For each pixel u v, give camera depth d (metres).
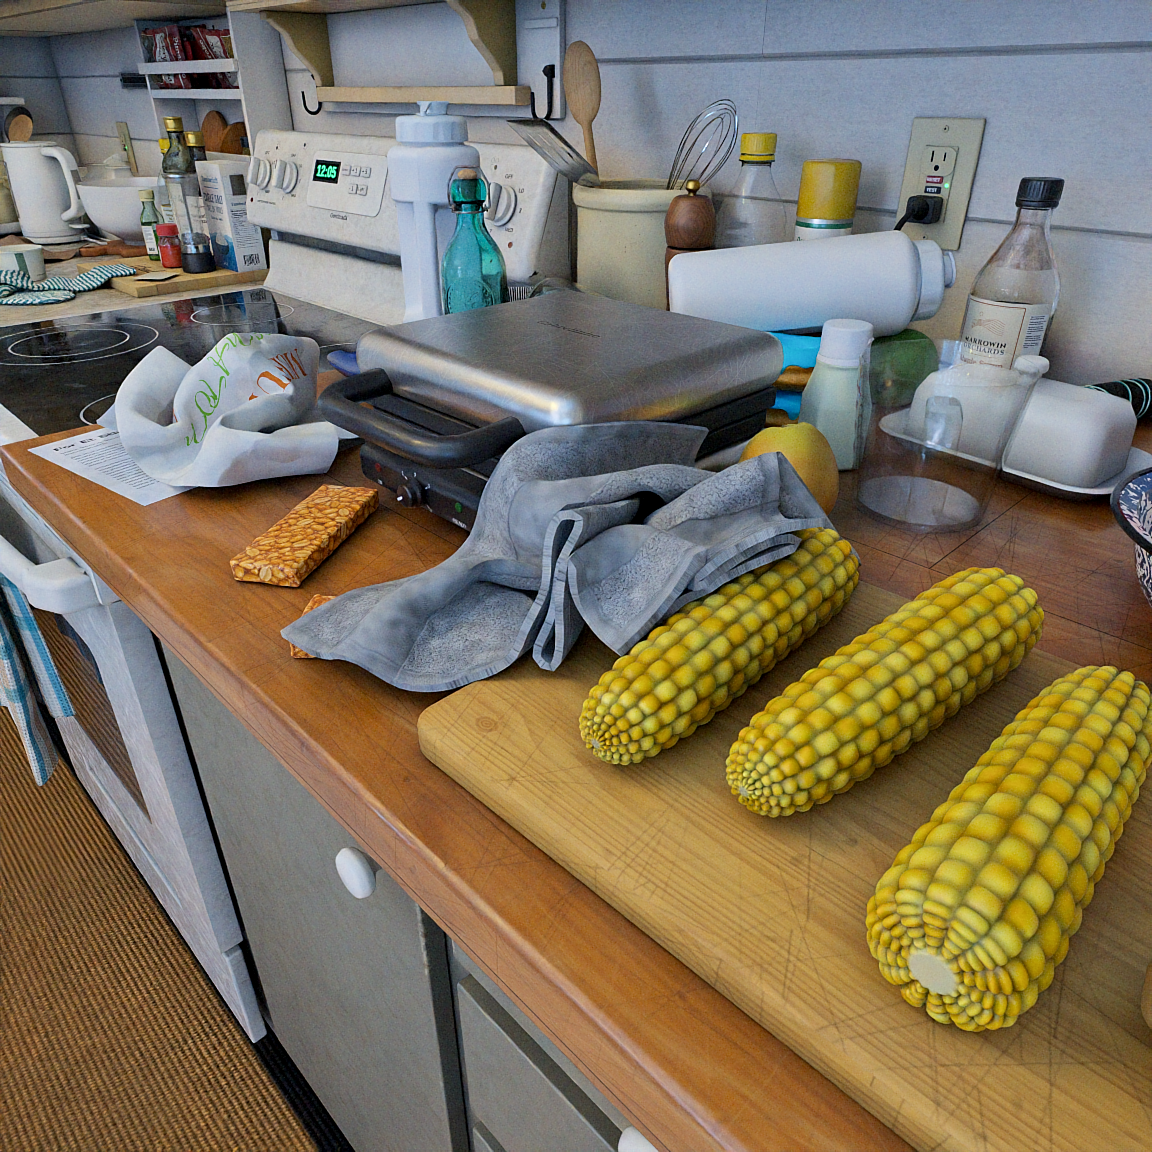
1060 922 0.237
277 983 1.015
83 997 1.312
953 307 0.854
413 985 0.627
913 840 0.266
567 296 0.692
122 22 1.808
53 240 1.994
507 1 1.096
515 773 0.337
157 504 0.598
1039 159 0.756
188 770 0.952
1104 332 0.767
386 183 1.208
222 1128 1.147
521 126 0.869
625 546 0.391
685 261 0.737
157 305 1.418
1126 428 0.605
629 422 0.496
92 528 0.565
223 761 0.813
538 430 0.473
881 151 0.851
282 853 0.773
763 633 0.365
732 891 0.288
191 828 0.984
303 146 1.355
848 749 0.304
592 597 0.376
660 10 0.972
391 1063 0.755
